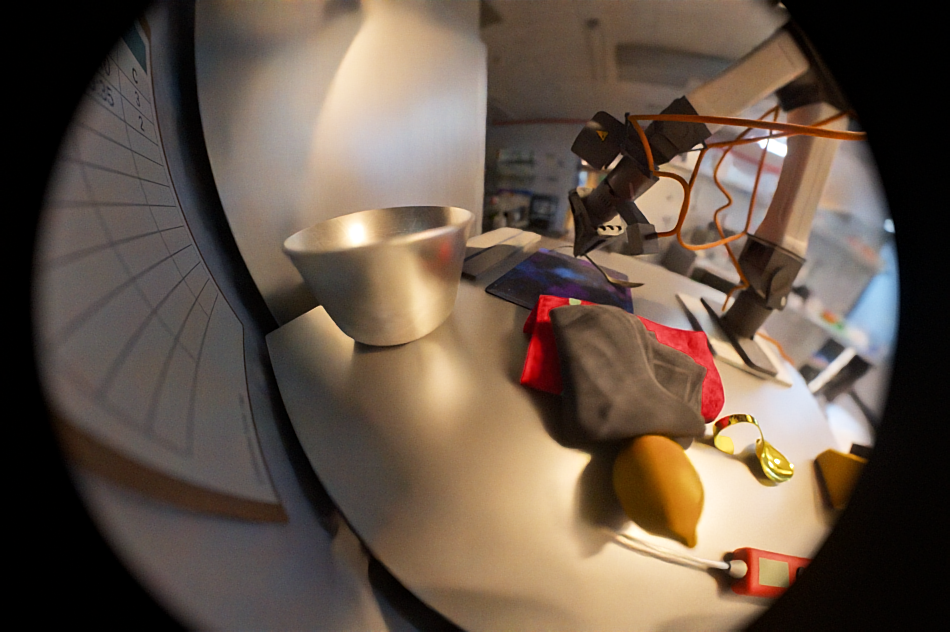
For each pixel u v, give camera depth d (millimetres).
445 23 206
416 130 317
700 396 81
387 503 76
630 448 73
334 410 122
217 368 69
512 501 79
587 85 1488
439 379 154
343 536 64
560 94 1906
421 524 68
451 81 309
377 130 259
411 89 259
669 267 1349
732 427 73
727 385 108
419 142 336
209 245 130
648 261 1334
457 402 137
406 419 123
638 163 157
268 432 90
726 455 59
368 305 121
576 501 73
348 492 77
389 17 142
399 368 162
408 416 125
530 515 71
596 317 136
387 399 136
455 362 169
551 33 792
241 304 186
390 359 169
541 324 173
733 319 153
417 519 70
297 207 218
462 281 295
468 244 417
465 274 304
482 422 123
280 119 142
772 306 93
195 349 55
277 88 116
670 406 76
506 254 369
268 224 193
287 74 113
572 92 1766
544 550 54
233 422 57
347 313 126
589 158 196
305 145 187
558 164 3589
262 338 215
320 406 123
